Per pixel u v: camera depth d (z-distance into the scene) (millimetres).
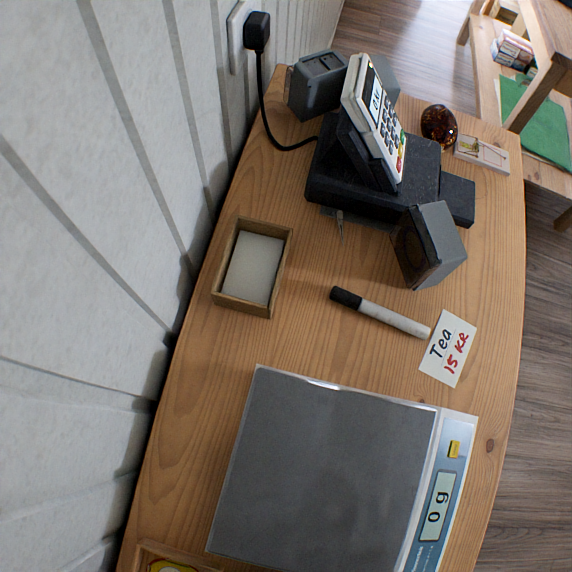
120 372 357
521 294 513
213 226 603
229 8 365
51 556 252
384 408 406
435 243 425
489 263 526
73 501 290
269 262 496
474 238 538
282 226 487
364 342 491
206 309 500
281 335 492
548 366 1370
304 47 994
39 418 226
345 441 396
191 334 491
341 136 423
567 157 1377
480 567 1126
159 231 375
